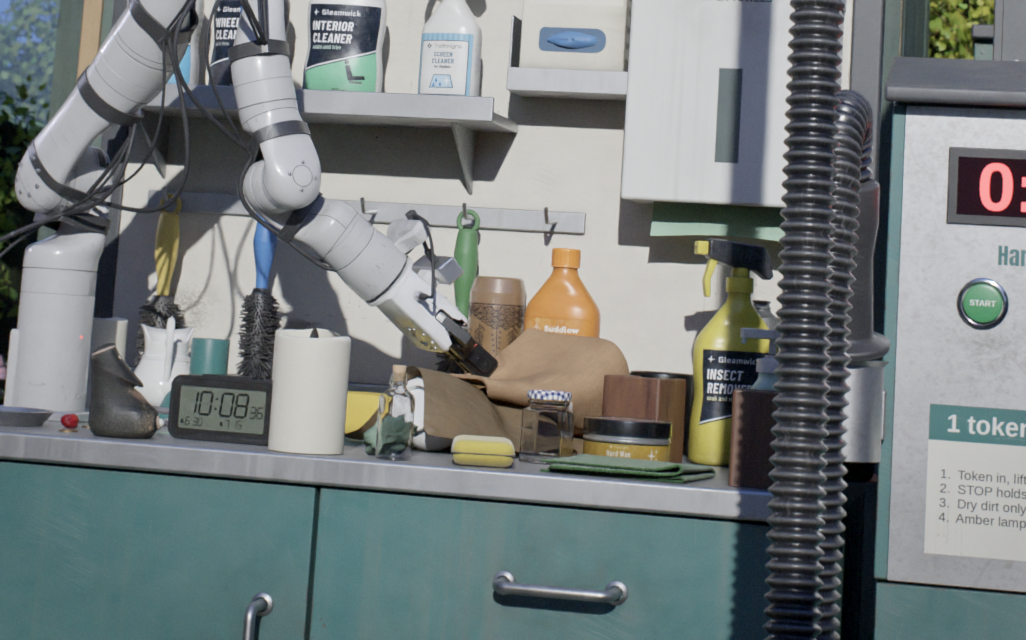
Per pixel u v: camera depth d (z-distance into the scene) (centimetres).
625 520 235.6
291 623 241.4
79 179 281.1
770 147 284.4
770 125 284.8
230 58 265.9
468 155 302.1
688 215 291.3
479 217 299.5
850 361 205.9
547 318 285.1
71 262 279.9
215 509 245.0
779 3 286.9
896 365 234.1
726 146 285.5
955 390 232.4
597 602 234.9
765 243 295.6
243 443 254.6
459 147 297.4
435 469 239.4
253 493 244.4
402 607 239.1
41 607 247.5
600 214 300.8
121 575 246.1
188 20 271.3
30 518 249.3
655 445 256.7
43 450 248.9
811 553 189.0
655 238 298.8
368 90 300.0
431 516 239.9
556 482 236.5
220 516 244.8
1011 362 231.7
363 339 305.1
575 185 302.1
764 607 231.3
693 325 296.0
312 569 243.0
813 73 198.5
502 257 302.8
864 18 297.3
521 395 265.2
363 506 241.6
